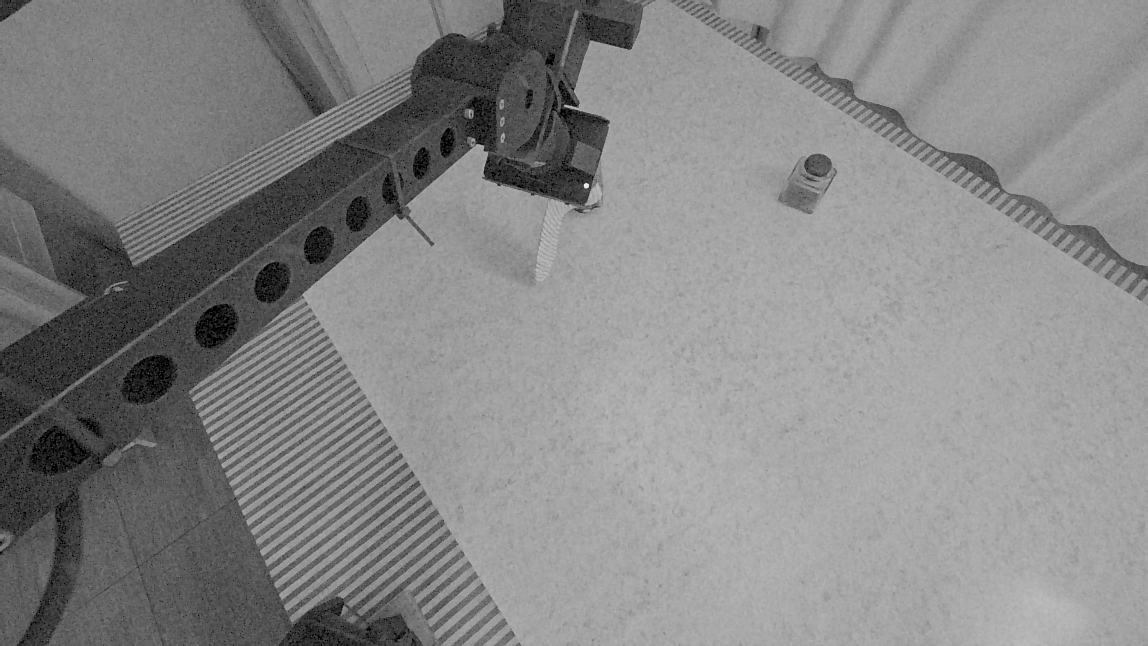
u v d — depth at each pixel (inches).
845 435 25.42
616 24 17.06
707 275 30.05
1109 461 24.19
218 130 58.73
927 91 32.46
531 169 18.10
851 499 24.06
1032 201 67.79
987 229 30.43
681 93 37.15
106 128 48.57
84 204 50.78
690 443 25.66
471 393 27.52
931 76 32.01
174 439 59.31
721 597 22.53
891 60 33.01
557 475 25.31
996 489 23.91
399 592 23.43
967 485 24.06
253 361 29.26
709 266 30.33
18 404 5.54
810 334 27.99
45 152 45.05
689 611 22.36
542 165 17.88
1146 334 26.93
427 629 22.20
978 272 29.15
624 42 17.51
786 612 22.14
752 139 34.73
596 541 23.84
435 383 27.90
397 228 32.93
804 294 29.13
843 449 25.12
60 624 51.12
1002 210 31.12
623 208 32.66
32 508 5.76
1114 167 27.14
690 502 24.39
